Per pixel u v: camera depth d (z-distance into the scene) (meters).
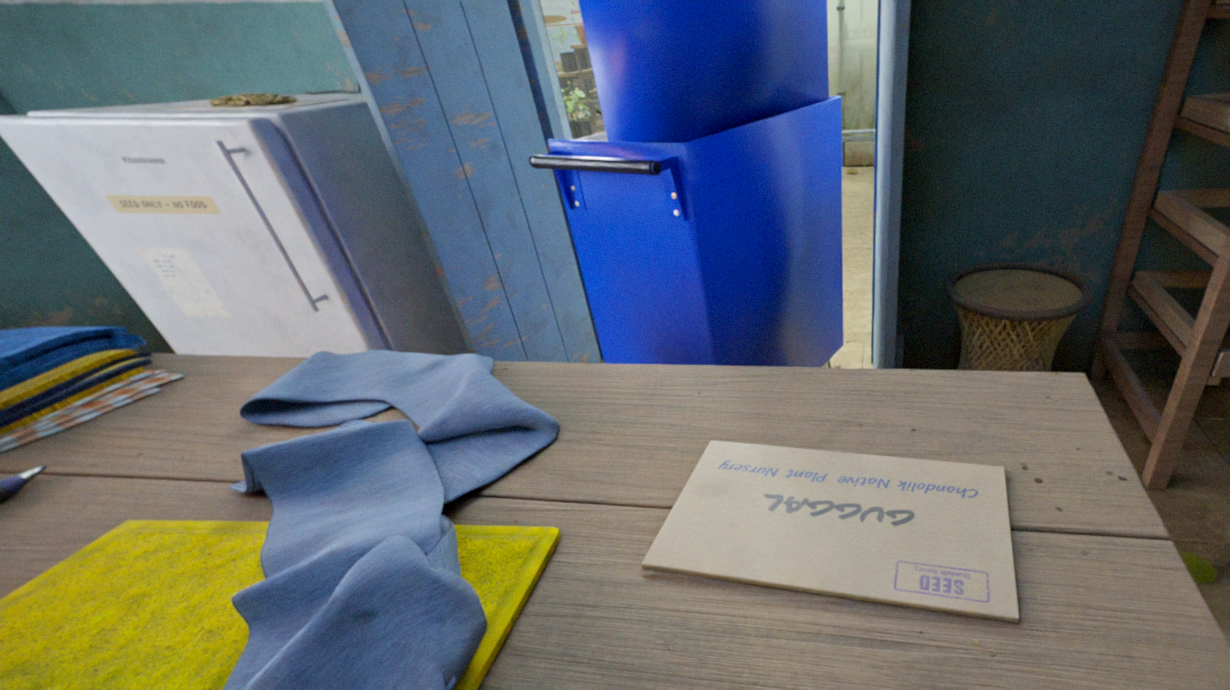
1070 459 0.294
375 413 0.376
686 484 0.294
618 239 1.188
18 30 1.787
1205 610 0.218
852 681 0.204
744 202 1.186
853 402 0.351
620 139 1.121
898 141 1.106
